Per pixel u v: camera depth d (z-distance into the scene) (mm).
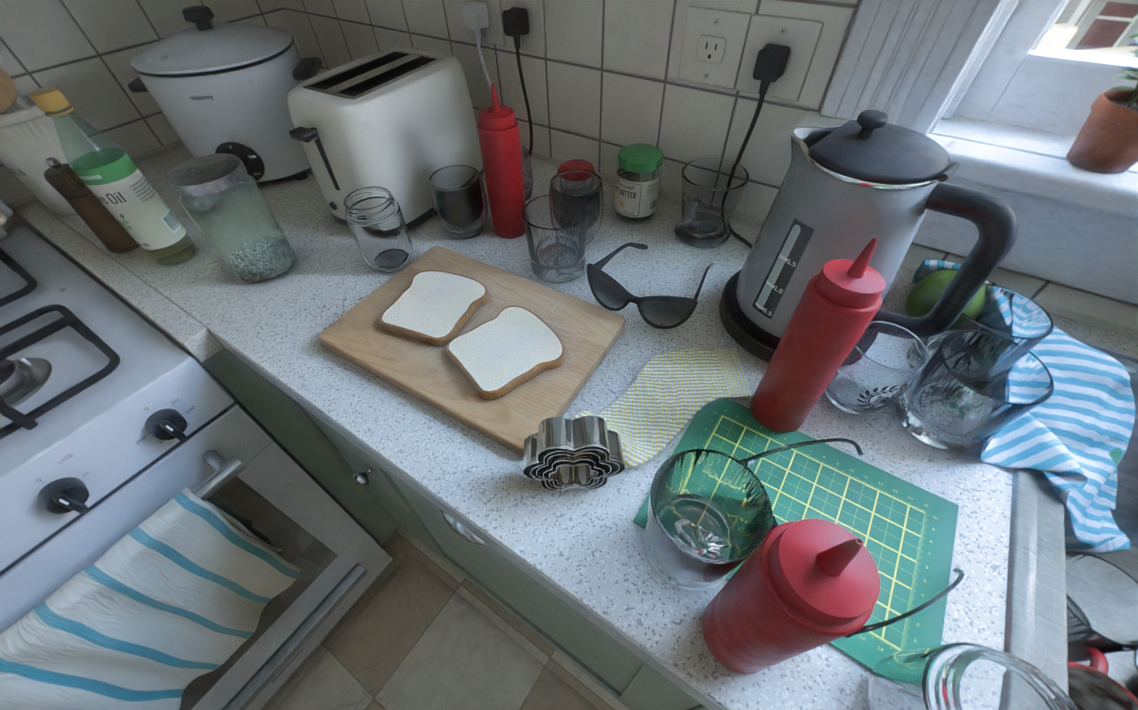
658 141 723
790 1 523
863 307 349
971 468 437
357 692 1077
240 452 698
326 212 771
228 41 715
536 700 1058
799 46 540
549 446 374
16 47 744
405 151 656
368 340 545
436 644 1137
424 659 1117
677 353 536
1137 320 532
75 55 799
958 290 415
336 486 966
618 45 663
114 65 843
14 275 715
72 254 710
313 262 680
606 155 794
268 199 805
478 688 1076
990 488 423
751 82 592
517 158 621
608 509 420
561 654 1016
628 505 422
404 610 1189
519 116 845
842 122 555
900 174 374
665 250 676
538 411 472
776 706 323
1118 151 441
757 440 460
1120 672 467
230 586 715
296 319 599
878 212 393
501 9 724
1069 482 410
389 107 612
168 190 836
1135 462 492
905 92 508
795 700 325
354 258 684
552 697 1061
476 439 472
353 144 605
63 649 533
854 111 547
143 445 585
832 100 548
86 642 549
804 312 377
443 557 1115
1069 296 553
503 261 669
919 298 528
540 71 761
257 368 563
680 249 677
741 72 591
